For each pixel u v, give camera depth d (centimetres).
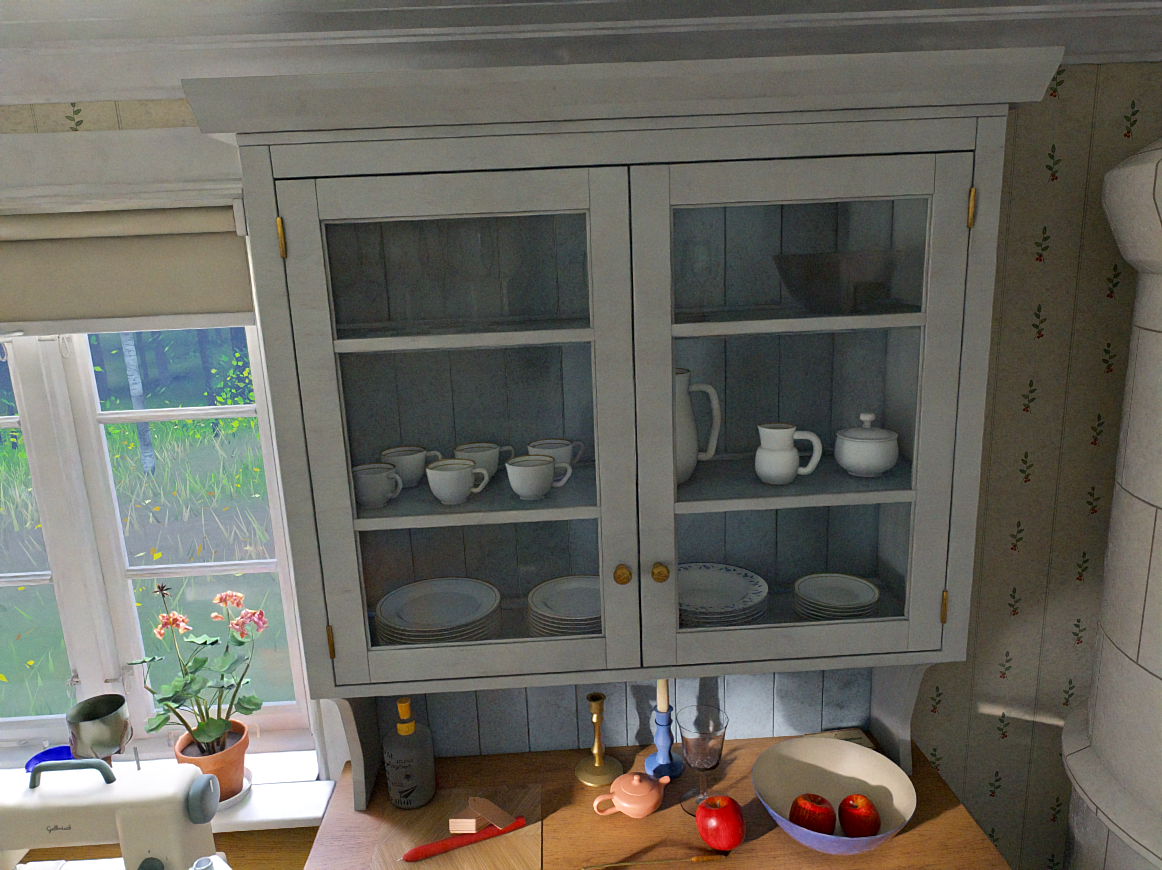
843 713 152.9
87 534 153.5
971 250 106.2
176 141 126.8
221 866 118.0
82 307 139.1
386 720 149.5
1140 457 112.6
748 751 149.5
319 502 110.4
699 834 128.8
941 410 110.9
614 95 98.0
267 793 149.9
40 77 123.5
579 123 100.7
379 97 96.4
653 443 110.3
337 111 97.6
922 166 103.4
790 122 101.7
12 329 138.6
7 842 121.1
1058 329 140.8
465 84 95.6
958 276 106.8
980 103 101.7
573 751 151.8
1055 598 152.6
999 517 148.4
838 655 119.5
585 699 150.1
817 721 153.1
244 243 137.9
